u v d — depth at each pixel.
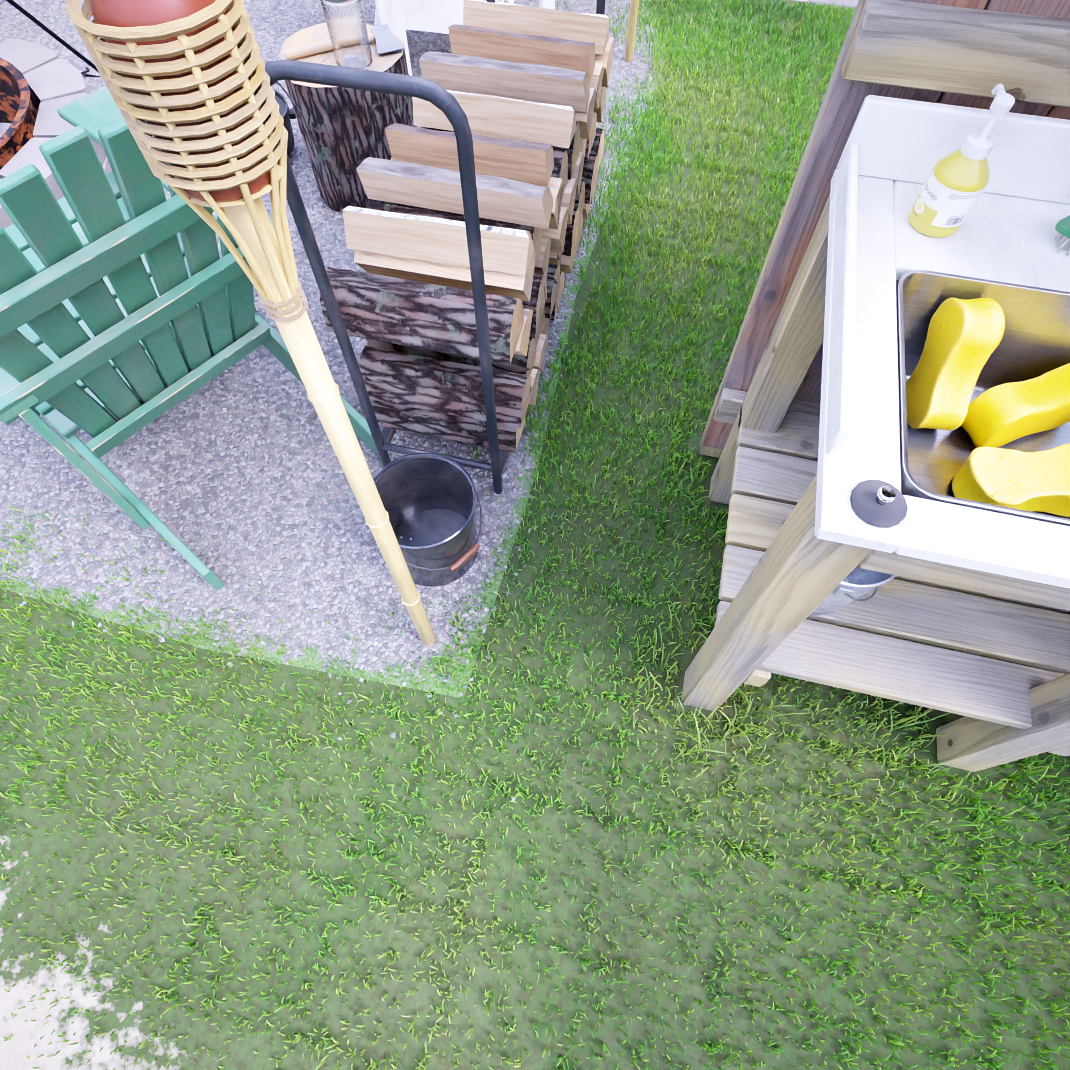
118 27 0.426
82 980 1.285
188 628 1.623
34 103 2.451
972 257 0.952
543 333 1.842
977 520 0.750
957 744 1.403
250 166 0.522
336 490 1.808
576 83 1.568
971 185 0.898
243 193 0.537
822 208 1.154
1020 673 1.231
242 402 1.952
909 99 0.983
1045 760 1.418
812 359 1.286
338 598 1.658
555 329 2.084
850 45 0.934
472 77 1.617
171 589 1.672
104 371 1.401
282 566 1.700
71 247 1.071
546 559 1.691
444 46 2.865
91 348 1.271
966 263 0.946
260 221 0.597
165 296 1.331
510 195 1.366
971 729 1.365
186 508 1.783
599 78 1.737
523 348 1.510
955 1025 1.245
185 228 1.192
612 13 2.957
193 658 1.577
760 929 1.313
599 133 2.001
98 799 1.439
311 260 1.220
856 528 0.745
